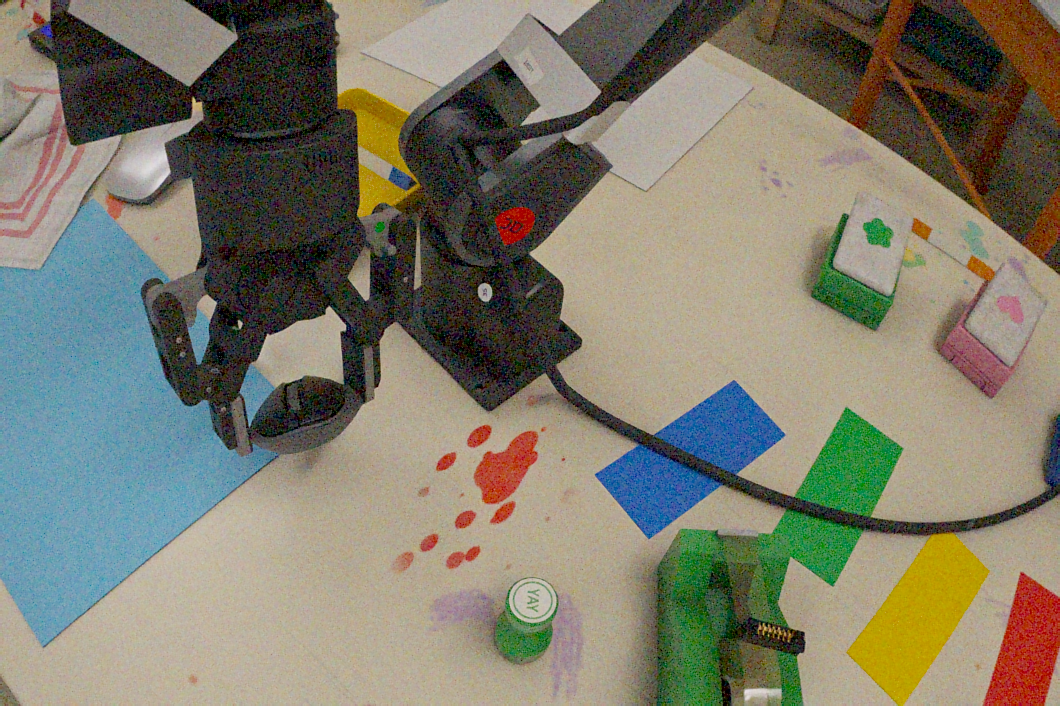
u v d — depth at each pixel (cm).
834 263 52.1
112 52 26.2
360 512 47.2
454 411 50.5
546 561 45.8
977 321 49.6
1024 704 40.5
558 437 49.6
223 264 35.1
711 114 65.4
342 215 34.7
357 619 44.1
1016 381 52.5
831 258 53.0
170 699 41.6
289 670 42.6
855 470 48.5
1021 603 43.8
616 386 51.5
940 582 44.7
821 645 43.2
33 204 59.6
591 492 47.9
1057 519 46.8
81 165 62.0
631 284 55.6
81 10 24.0
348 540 46.3
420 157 42.2
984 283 52.8
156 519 46.6
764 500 47.7
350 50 69.5
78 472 48.0
